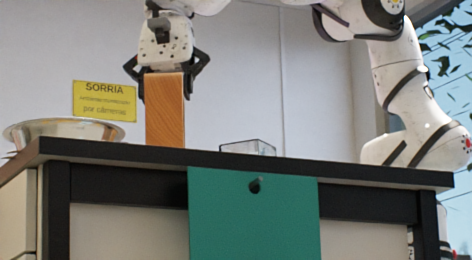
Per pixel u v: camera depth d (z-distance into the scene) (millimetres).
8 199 2213
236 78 5953
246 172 2202
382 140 2923
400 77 2877
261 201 2199
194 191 2152
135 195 2163
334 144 6079
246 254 2160
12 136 2344
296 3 2784
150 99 2370
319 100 6109
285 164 2263
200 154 2199
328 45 6213
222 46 5967
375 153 2916
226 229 2157
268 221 2194
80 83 5619
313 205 2239
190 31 2506
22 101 5488
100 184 2142
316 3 2882
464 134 2840
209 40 5947
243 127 5900
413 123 2854
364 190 2353
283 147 5960
